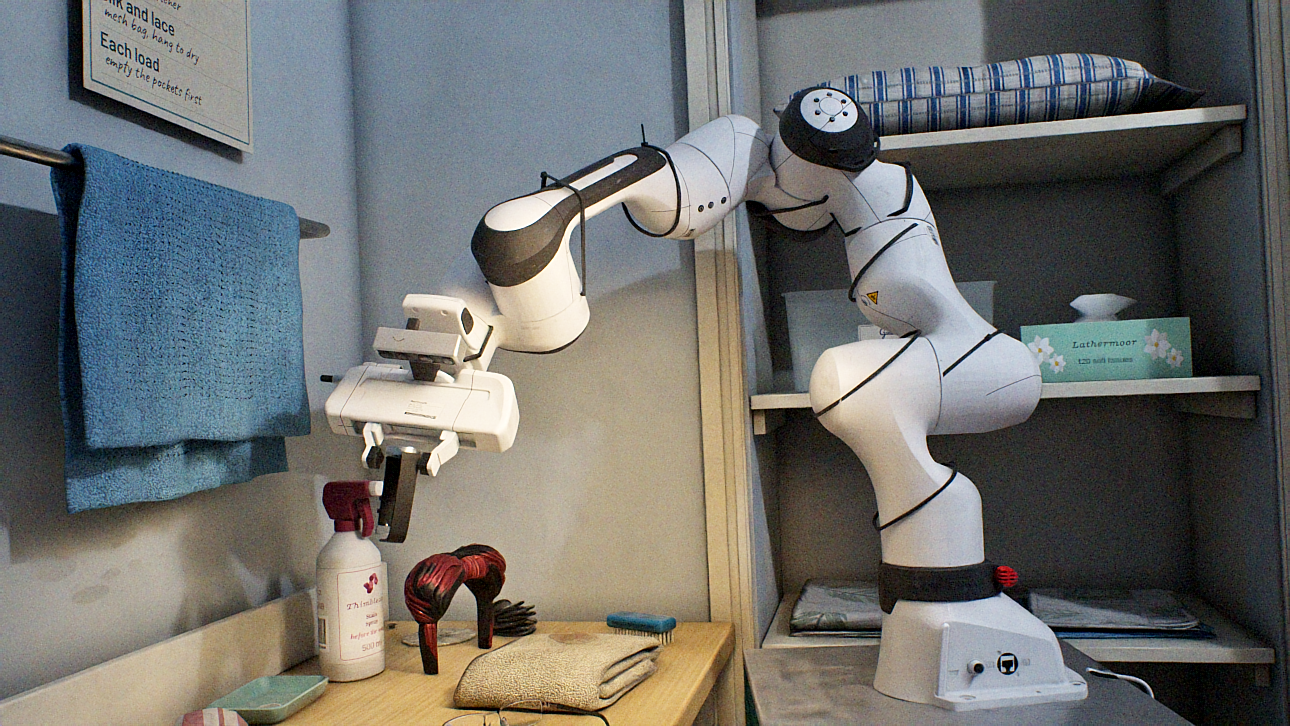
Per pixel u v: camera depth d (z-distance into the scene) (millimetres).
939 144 1516
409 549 1670
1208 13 1578
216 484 1170
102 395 953
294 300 1264
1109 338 1550
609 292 1604
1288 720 1405
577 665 1151
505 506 1637
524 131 1635
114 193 981
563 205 1152
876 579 1909
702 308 1556
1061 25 1849
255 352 1215
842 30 1928
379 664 1332
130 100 1150
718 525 1549
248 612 1295
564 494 1617
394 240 1679
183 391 1066
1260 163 1413
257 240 1220
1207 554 1708
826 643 1553
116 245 979
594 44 1612
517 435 1634
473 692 1158
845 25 1927
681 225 1273
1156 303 1814
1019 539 1858
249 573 1363
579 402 1613
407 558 1671
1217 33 1542
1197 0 1626
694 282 1577
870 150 1283
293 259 1272
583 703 1123
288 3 1519
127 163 1012
